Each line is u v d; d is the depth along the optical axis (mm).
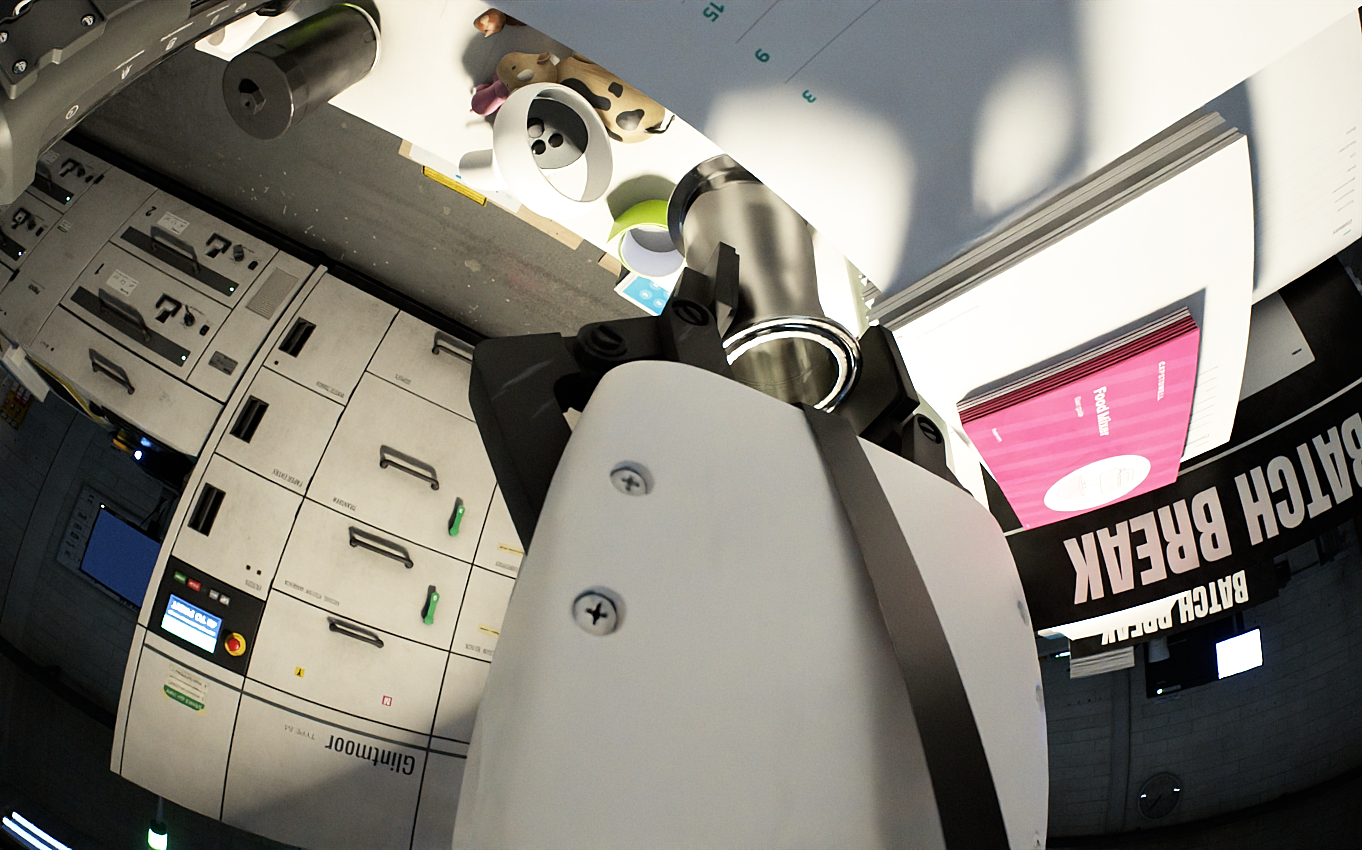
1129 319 149
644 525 54
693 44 72
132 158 1054
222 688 897
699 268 161
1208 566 194
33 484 1384
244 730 887
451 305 1838
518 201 1091
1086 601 286
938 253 102
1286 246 116
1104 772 1950
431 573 1456
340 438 1414
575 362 92
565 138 275
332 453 1381
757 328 121
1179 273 117
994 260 165
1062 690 2653
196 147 1095
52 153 694
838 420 86
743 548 55
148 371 1019
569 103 260
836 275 441
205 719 820
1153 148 95
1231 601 383
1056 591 314
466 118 342
